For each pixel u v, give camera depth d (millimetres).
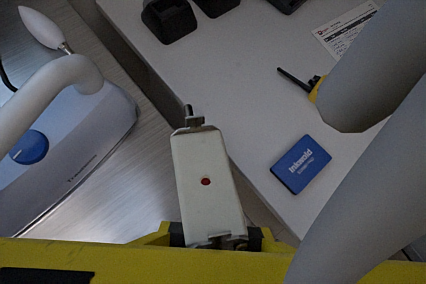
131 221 405
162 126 455
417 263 121
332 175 603
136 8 683
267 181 583
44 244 113
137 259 108
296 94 657
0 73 446
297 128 629
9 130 287
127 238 397
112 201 410
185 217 146
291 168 580
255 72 663
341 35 726
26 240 116
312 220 568
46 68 305
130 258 108
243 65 665
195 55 659
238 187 1327
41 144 341
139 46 650
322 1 758
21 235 378
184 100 620
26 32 481
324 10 749
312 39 714
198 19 693
